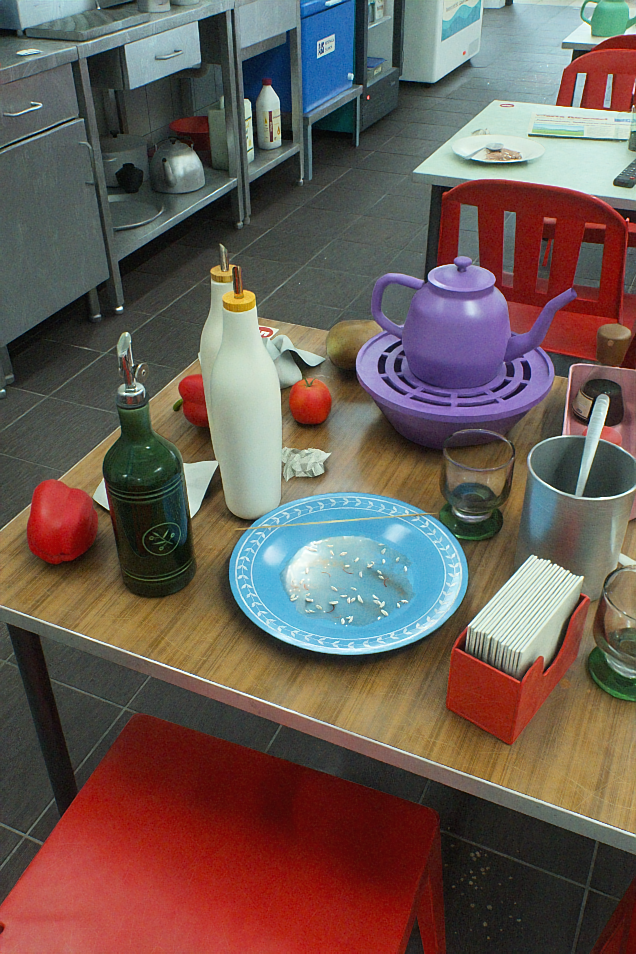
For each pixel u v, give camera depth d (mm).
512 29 7329
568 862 1480
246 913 977
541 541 881
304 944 948
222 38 3366
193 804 1086
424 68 5655
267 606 890
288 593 925
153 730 1171
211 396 940
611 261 1778
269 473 983
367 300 3225
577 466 930
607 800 729
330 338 1270
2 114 2434
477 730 787
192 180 3517
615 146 2176
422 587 924
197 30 3169
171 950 946
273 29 3654
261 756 1136
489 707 766
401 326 1236
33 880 1007
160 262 3531
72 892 998
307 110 4171
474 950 1367
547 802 729
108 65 2883
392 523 996
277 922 969
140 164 3598
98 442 2508
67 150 2704
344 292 3283
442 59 5715
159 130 4170
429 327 1069
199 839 1049
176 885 1004
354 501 1021
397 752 773
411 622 870
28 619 911
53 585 945
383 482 1084
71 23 2757
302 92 4105
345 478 1092
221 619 901
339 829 1056
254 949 946
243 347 898
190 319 3121
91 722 1725
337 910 977
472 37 6187
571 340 2035
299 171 4199
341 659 856
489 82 5866
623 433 1156
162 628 892
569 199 1718
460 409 1070
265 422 939
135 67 2903
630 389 1201
